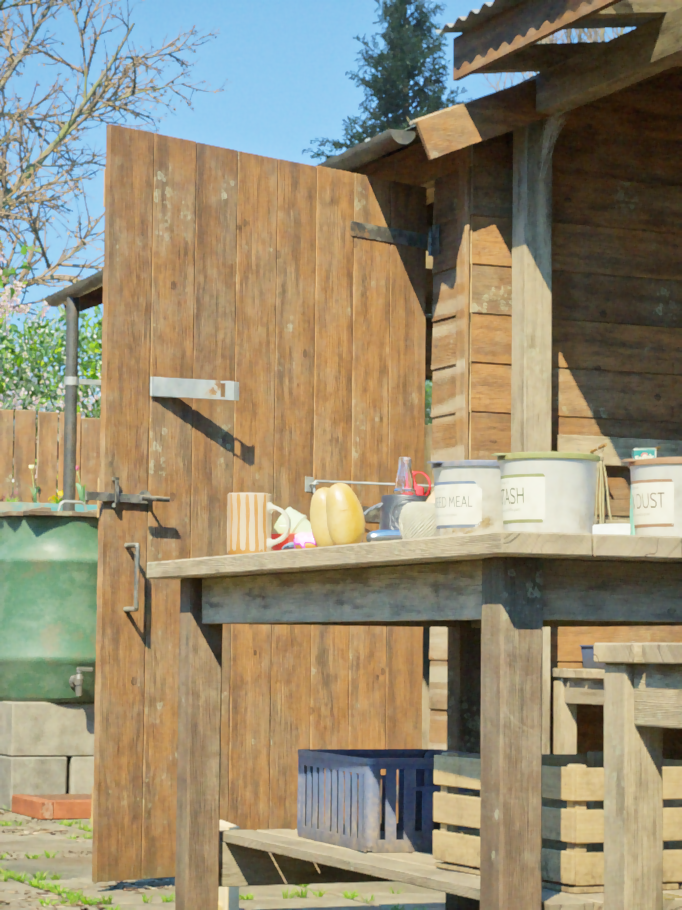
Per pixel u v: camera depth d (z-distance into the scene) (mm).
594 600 3532
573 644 6565
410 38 35277
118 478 5901
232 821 6123
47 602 8625
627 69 6008
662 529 3542
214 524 6131
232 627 6156
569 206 6655
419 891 5913
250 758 6176
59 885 5771
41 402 13448
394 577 3852
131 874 5888
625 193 6732
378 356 6572
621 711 2649
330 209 6473
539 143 6511
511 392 6514
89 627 8663
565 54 6448
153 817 5945
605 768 2676
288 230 6362
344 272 6498
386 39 35654
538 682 3460
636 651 2613
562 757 4109
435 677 6598
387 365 6594
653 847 2643
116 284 5948
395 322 6624
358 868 4093
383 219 6612
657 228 6763
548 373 6473
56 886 5828
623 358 6691
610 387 6670
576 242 6658
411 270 6678
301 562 4049
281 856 4756
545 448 6453
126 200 5984
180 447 6065
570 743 6436
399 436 6613
